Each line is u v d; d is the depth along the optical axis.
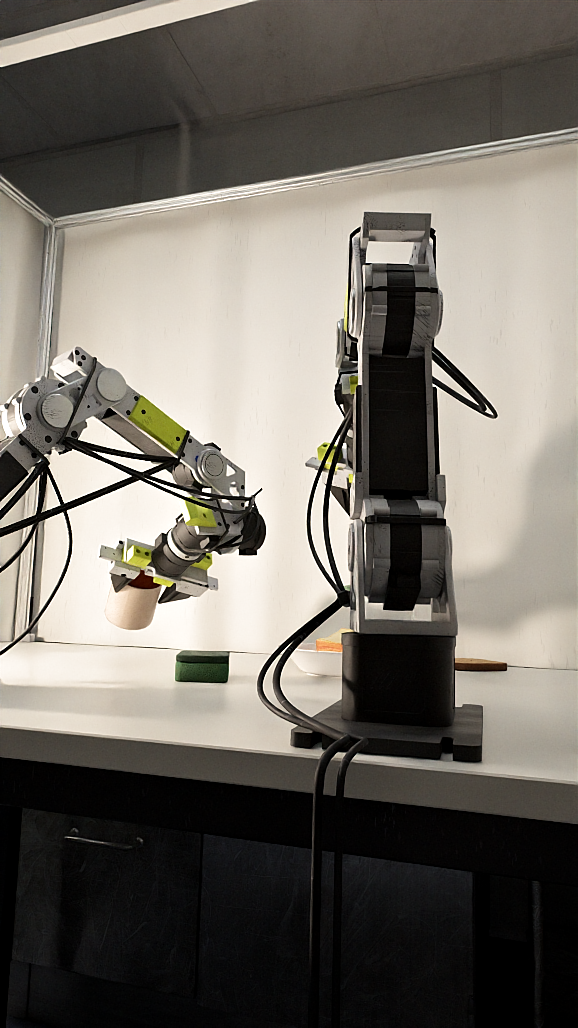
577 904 1.793
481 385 1.355
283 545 1.431
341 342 0.881
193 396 1.535
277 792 0.475
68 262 1.710
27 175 2.688
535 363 1.321
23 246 1.633
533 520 1.284
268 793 0.476
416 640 0.533
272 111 2.389
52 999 1.609
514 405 1.330
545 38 2.069
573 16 1.990
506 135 2.126
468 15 1.997
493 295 1.370
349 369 0.968
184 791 0.495
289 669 1.074
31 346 1.662
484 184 1.404
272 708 0.509
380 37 2.081
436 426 0.628
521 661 1.262
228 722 0.580
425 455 0.618
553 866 0.417
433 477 0.611
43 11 2.025
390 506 0.580
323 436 1.440
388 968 1.329
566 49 2.103
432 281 0.630
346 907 1.367
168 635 1.485
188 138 2.482
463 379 0.730
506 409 1.334
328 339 1.465
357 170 1.454
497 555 1.303
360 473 0.605
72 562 1.587
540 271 1.340
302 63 2.191
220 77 2.259
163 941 1.471
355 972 1.346
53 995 1.610
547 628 1.245
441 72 2.208
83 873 1.547
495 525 1.312
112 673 0.941
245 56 2.170
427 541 0.561
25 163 2.697
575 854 0.414
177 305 1.594
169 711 0.629
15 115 2.465
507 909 1.839
